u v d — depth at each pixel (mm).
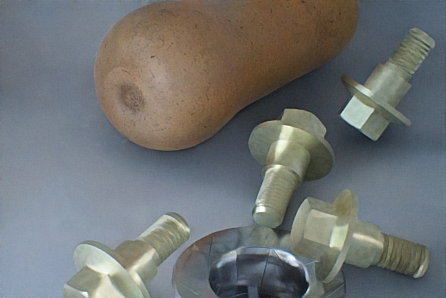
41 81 569
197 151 529
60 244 475
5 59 576
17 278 457
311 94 568
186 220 491
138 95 496
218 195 505
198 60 488
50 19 588
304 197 506
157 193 504
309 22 539
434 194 510
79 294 420
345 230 443
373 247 452
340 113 532
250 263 480
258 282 485
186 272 464
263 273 482
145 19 496
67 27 589
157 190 506
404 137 543
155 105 491
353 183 515
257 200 485
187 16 496
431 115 558
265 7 527
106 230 483
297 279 473
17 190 501
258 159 512
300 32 535
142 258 431
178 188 508
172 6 502
